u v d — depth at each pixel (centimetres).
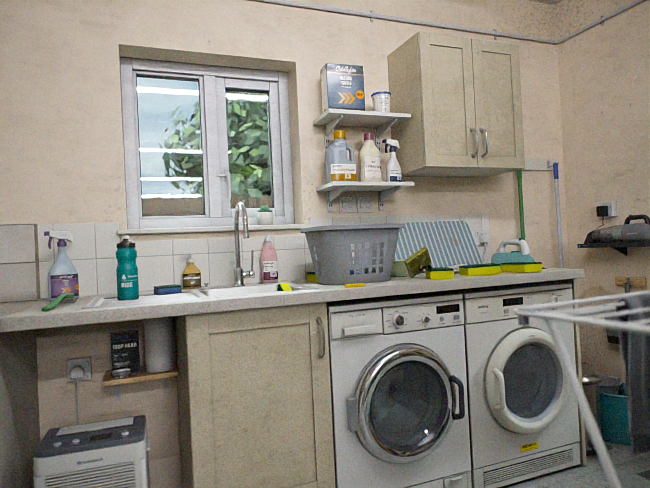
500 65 245.0
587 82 281.8
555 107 298.6
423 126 226.9
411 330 190.1
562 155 299.7
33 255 192.8
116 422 162.5
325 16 243.3
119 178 206.0
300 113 237.0
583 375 236.3
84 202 200.9
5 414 145.4
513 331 210.1
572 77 291.2
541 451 213.8
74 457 144.1
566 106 296.1
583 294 290.4
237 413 164.8
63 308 155.4
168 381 210.4
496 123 243.1
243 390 165.8
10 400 151.5
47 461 141.9
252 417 166.6
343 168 226.6
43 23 197.1
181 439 200.2
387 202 253.5
